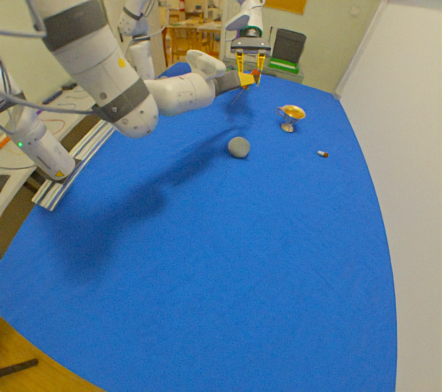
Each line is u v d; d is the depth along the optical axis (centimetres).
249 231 42.3
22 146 28.8
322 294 34.7
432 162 31.7
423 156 34.7
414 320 25.8
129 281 33.5
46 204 37.7
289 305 33.3
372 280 36.4
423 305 25.2
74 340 24.9
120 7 102.9
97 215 40.9
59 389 58.2
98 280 32.6
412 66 37.5
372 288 35.2
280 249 40.3
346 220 45.8
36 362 62.3
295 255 39.6
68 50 10.9
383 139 52.4
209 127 62.9
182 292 33.6
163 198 45.4
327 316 31.9
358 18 112.9
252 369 26.0
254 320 31.5
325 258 39.5
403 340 26.0
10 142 69.0
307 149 61.0
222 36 165.0
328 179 53.9
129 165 50.6
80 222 39.3
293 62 158.0
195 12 377.2
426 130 33.9
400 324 28.8
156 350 26.7
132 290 32.6
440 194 28.4
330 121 74.8
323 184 52.5
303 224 44.3
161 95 25.4
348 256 39.9
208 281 35.3
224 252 39.1
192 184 48.5
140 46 55.5
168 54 353.2
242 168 53.1
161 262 36.6
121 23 46.0
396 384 21.4
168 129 60.9
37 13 7.0
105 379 22.0
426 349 19.8
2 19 45.1
